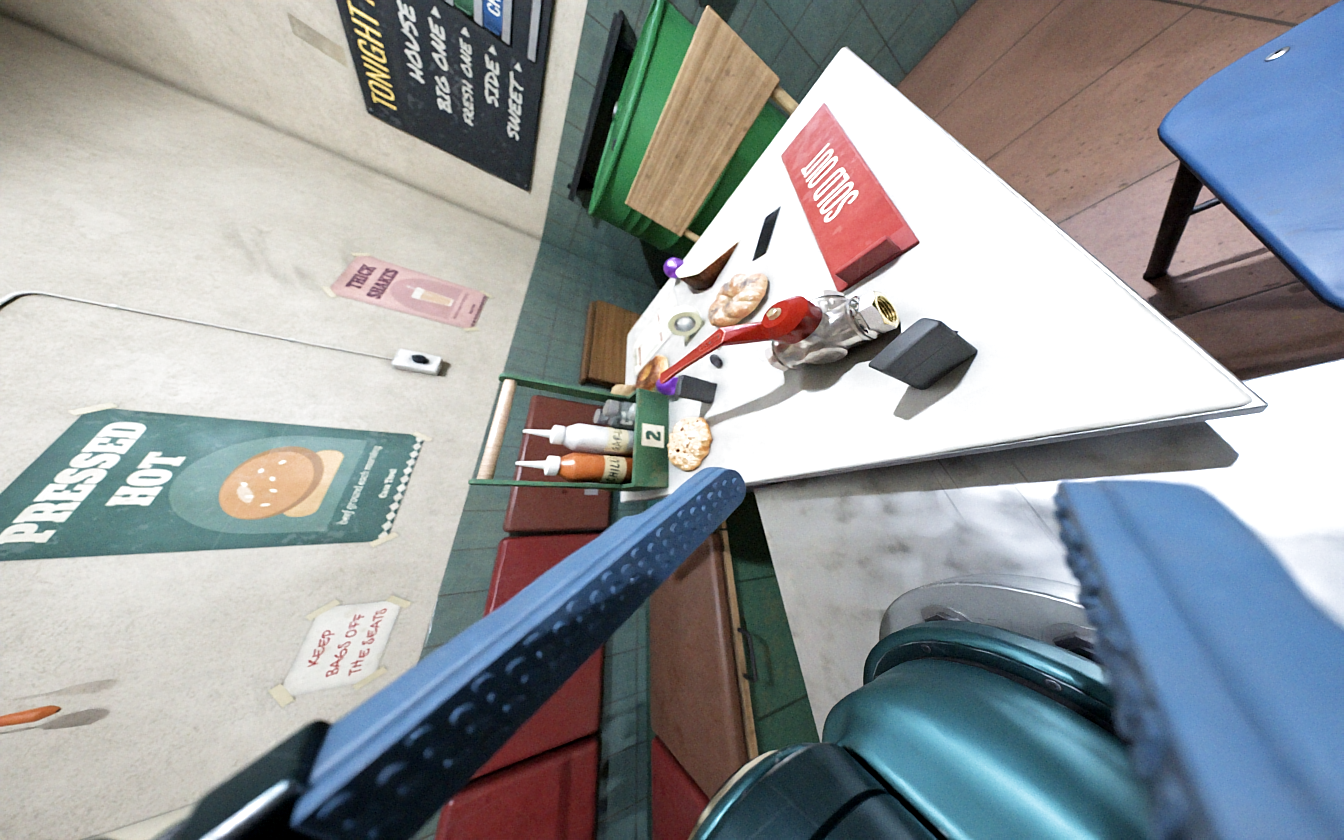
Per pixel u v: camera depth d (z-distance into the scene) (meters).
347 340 0.945
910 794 0.078
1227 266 0.480
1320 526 0.115
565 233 1.580
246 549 0.665
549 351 1.316
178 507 0.644
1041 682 0.104
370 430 0.872
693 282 0.468
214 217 0.913
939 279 0.196
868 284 0.238
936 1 0.900
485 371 1.128
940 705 0.095
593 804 0.725
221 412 0.739
